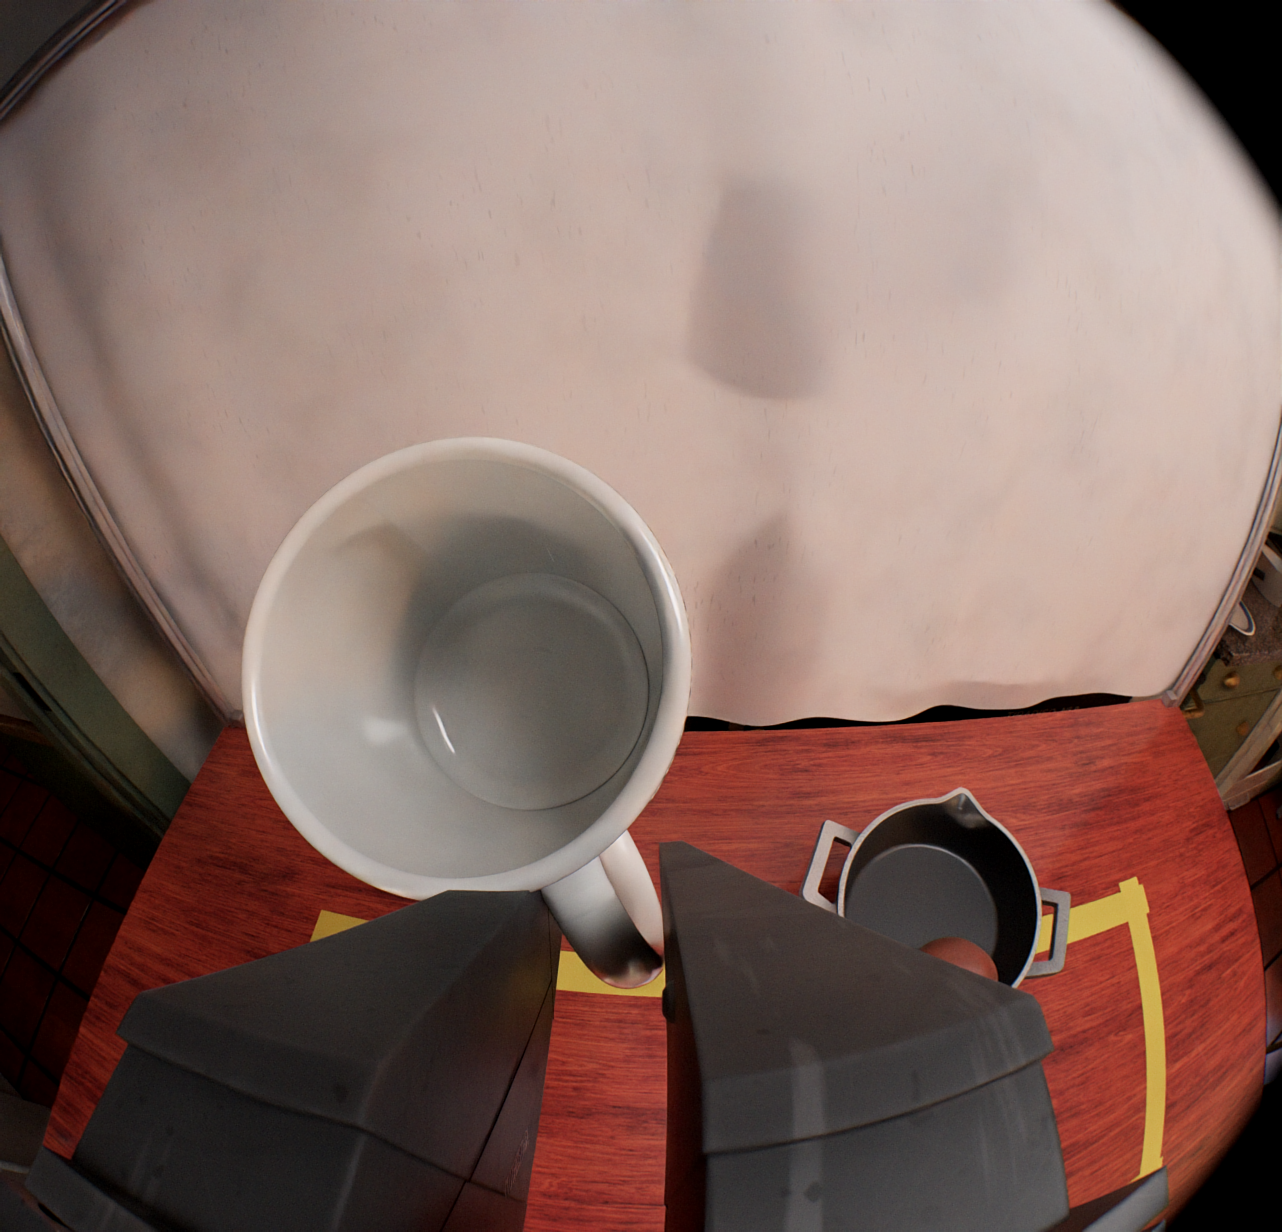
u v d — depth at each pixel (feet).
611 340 1.053
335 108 0.718
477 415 1.188
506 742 0.562
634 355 1.073
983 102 0.396
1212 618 0.879
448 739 0.574
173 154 0.780
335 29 0.572
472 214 0.880
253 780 1.973
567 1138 0.929
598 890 0.282
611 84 0.662
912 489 1.104
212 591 1.800
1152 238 0.343
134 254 0.950
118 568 1.648
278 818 1.818
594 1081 1.035
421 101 0.706
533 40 0.600
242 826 1.810
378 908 1.506
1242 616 1.147
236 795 1.927
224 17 0.513
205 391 1.240
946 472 1.038
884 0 0.315
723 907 0.194
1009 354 0.779
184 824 1.848
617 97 0.682
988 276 0.688
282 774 0.304
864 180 0.654
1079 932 0.833
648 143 0.747
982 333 0.782
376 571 0.416
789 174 0.693
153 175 0.810
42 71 0.445
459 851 0.339
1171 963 0.531
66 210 0.833
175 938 1.469
